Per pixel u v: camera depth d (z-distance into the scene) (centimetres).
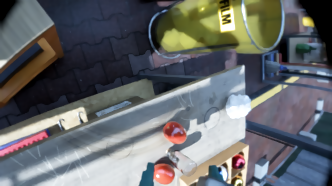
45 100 97.9
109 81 115.2
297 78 267.6
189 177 49.3
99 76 110.9
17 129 79.2
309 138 87.6
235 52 172.1
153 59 127.5
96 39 103.8
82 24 97.2
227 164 57.4
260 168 258.6
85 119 96.5
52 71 96.0
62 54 85.0
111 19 104.9
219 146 56.6
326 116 361.6
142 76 116.1
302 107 329.9
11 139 78.6
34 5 27.7
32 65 78.2
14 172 27.6
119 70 116.7
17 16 26.6
